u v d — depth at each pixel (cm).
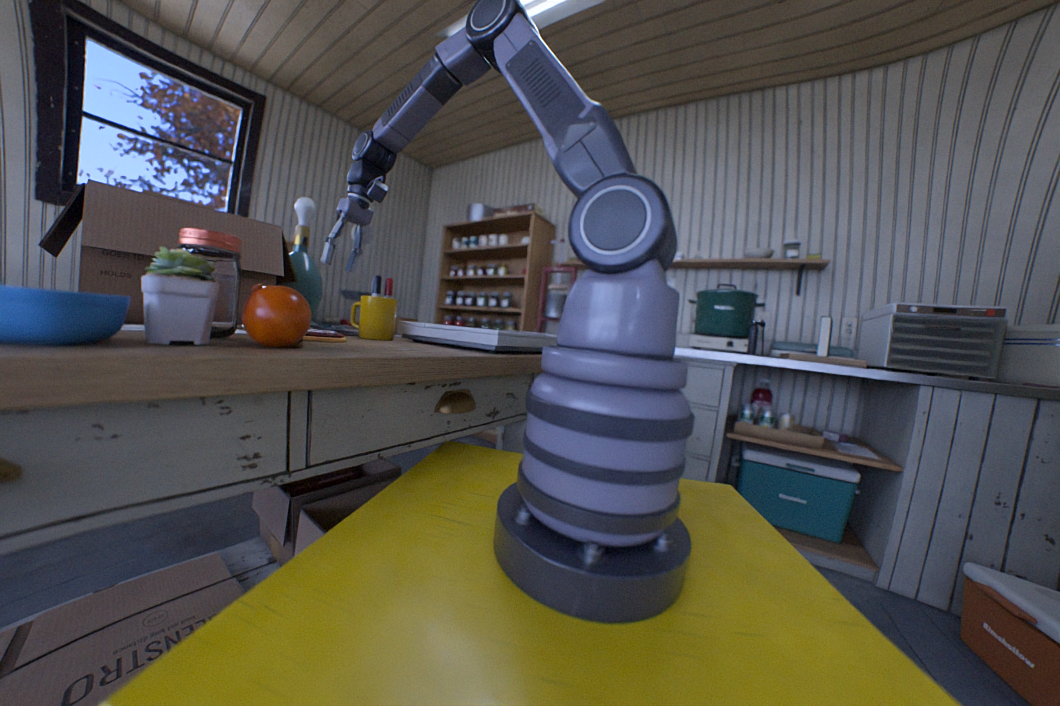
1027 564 92.4
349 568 28.5
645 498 26.9
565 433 28.4
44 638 48.9
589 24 159.9
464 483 48.8
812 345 152.7
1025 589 81.8
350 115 263.4
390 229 326.9
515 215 249.8
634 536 27.1
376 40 181.8
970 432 98.9
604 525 26.6
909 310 115.4
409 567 29.8
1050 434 90.1
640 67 185.3
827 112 163.5
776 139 179.9
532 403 31.7
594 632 24.2
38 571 82.4
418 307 367.9
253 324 35.9
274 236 66.8
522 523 31.6
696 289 209.4
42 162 140.6
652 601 25.5
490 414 69.9
